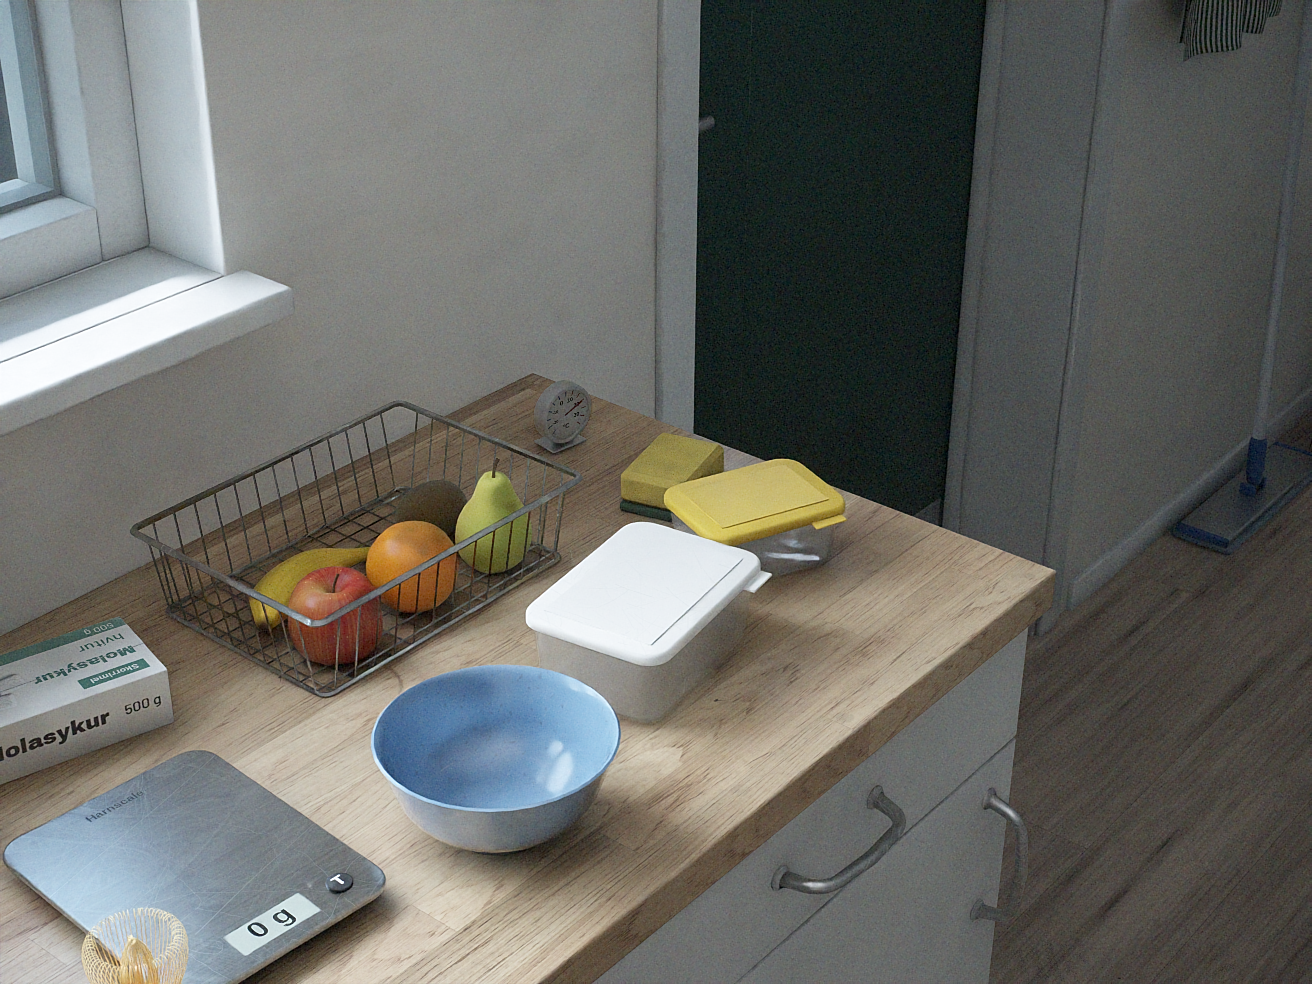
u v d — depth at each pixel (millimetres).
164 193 1719
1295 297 3762
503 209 1959
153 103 1682
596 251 2092
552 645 1632
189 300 1660
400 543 1629
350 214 1801
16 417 1506
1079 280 2994
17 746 1463
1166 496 3566
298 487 1758
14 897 1362
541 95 1950
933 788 1729
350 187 1791
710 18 2417
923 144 2895
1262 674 3206
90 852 1375
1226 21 2901
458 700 1467
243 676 1591
